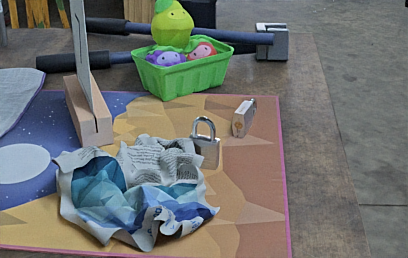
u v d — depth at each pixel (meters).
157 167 0.548
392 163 2.197
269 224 0.497
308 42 0.879
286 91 0.730
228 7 3.884
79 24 0.586
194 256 0.462
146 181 0.539
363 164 2.194
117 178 0.504
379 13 3.803
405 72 2.951
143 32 0.861
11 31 0.938
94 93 0.644
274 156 0.592
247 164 0.580
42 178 0.559
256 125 0.649
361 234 0.486
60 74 0.781
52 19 3.718
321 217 0.508
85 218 0.475
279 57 0.801
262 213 0.510
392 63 3.054
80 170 0.510
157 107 0.688
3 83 0.736
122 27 0.870
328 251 0.468
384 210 1.940
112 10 3.854
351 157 2.239
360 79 2.872
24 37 0.911
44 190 0.541
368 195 2.018
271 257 0.460
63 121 0.660
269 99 0.705
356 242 0.477
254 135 0.630
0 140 0.623
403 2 4.039
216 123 0.654
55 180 0.556
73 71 0.789
